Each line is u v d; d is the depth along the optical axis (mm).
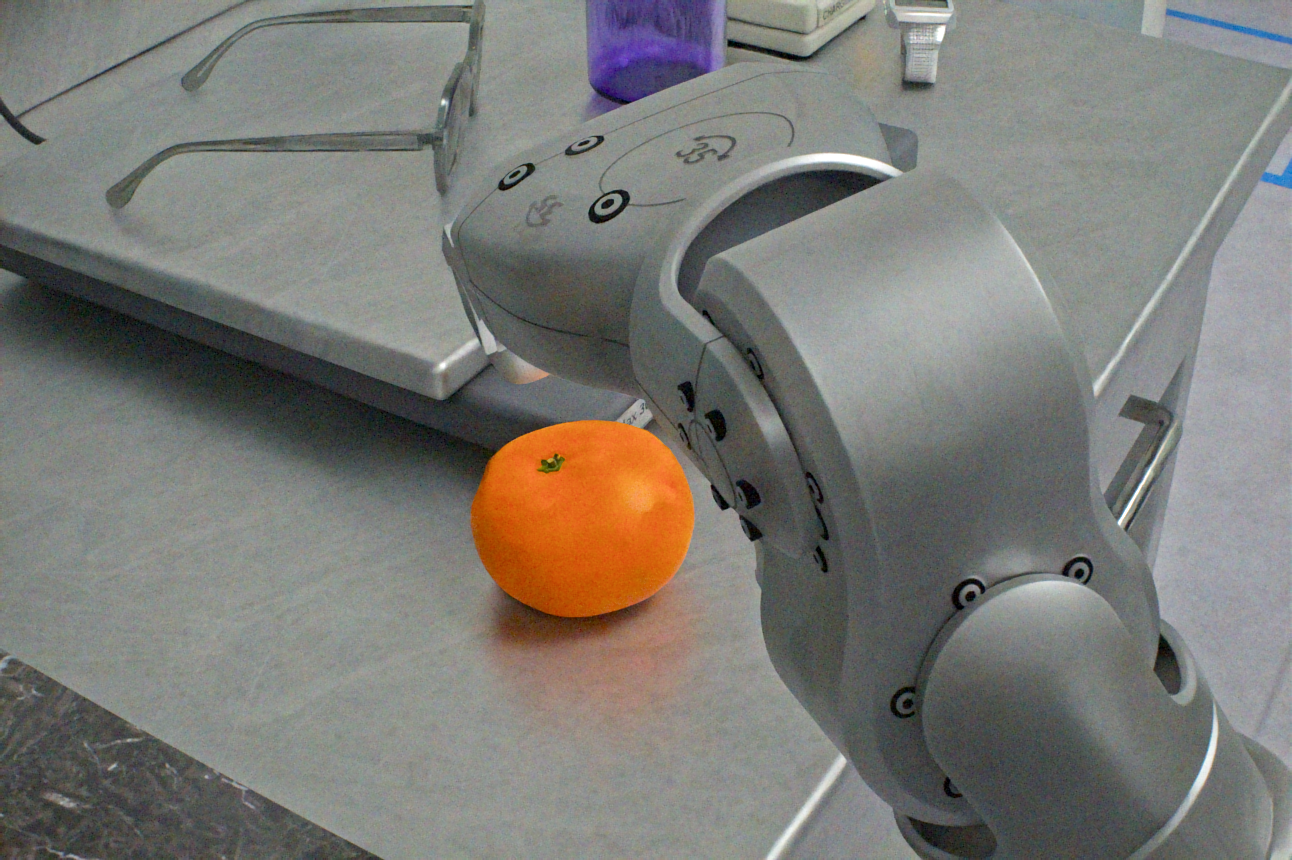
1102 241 729
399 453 602
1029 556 250
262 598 536
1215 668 1788
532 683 504
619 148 324
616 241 293
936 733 249
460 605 533
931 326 230
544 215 311
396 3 853
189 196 674
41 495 582
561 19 828
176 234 647
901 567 240
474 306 387
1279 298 2449
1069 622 248
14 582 542
